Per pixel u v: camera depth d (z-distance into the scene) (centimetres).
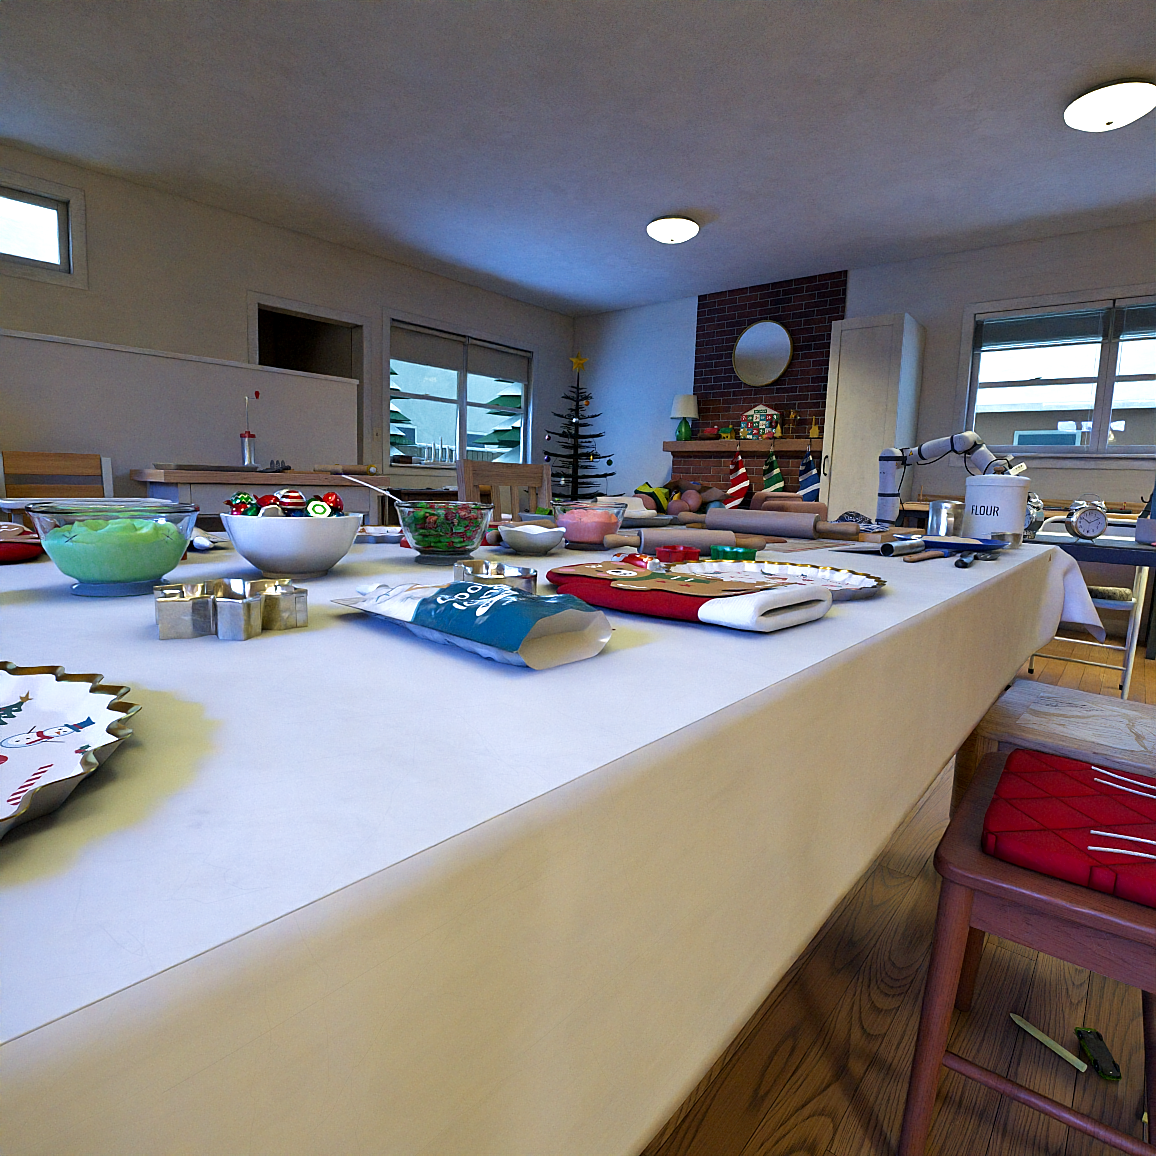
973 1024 105.6
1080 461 424.2
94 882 15.6
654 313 631.2
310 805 19.9
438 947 18.5
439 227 455.0
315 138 336.0
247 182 389.3
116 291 391.6
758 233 445.9
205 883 15.8
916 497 492.6
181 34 254.3
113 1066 12.4
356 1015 16.6
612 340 666.5
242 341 450.3
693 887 30.0
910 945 124.7
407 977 17.7
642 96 291.1
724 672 36.0
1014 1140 85.7
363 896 16.4
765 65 265.3
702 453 574.6
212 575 63.1
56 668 28.3
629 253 495.2
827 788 42.9
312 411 321.2
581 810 22.9
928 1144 85.2
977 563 99.7
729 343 581.5
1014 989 113.5
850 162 342.4
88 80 285.4
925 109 290.4
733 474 549.3
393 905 17.2
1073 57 248.4
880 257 480.8
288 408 312.1
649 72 273.4
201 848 17.3
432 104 302.5
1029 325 438.9
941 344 472.8
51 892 15.1
